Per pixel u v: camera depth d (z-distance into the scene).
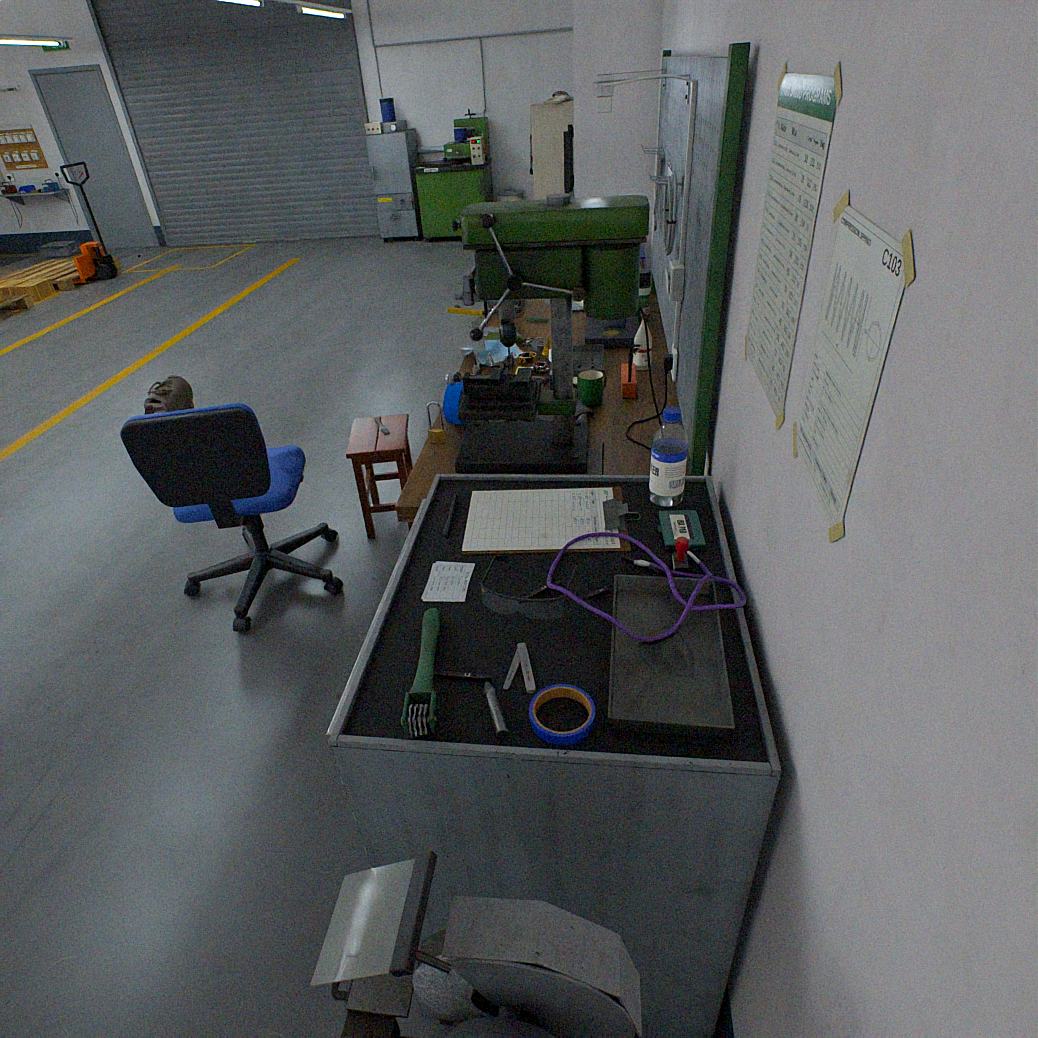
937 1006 0.498
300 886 1.765
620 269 1.521
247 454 2.219
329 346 5.277
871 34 0.644
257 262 7.968
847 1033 0.674
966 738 0.461
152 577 2.932
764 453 1.051
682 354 1.778
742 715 0.932
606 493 1.416
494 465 1.786
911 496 0.547
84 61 8.100
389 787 0.978
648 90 3.332
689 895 1.039
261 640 2.555
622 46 3.245
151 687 2.390
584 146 3.505
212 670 2.440
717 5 1.557
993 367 0.434
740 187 1.259
